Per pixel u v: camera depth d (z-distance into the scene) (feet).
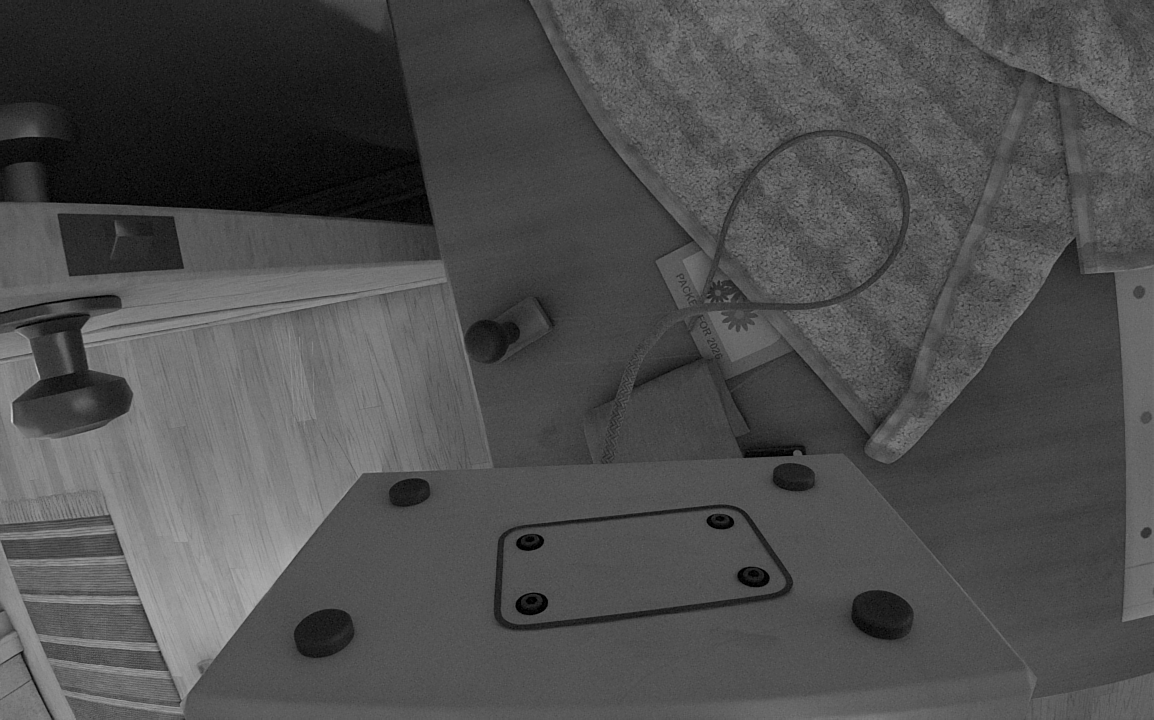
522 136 1.176
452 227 1.237
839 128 1.040
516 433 1.284
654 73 1.084
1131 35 0.818
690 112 1.089
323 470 4.382
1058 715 3.546
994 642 0.177
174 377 4.554
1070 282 1.011
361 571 0.236
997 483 1.095
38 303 0.718
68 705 5.790
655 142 1.110
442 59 1.183
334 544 0.256
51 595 5.425
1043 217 0.968
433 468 4.182
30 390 0.764
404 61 1.199
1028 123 0.958
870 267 1.057
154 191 2.663
